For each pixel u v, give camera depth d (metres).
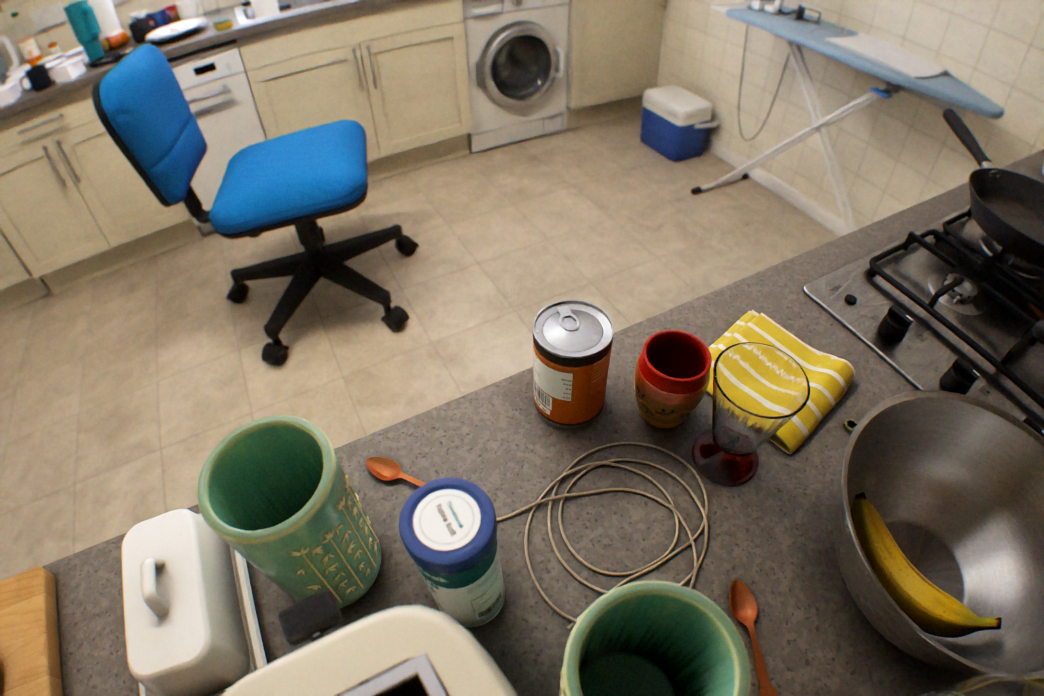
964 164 1.674
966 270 0.717
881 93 1.517
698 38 2.612
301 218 1.573
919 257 0.738
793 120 2.313
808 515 0.478
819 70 2.076
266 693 0.226
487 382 1.786
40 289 2.182
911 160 1.867
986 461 0.423
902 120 1.834
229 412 1.721
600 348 0.483
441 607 0.403
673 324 0.657
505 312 2.012
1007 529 0.404
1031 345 0.594
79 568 0.447
